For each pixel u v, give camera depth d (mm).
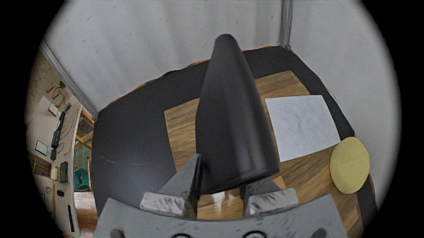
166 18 385
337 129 362
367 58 167
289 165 343
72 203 342
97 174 390
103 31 299
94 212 919
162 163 400
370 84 191
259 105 55
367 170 162
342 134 346
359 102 273
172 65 586
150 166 398
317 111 410
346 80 325
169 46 495
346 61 285
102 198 335
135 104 541
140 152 426
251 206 51
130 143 448
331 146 336
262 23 512
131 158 418
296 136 382
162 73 601
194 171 82
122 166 404
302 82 490
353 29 171
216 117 78
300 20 421
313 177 306
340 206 215
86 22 215
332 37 297
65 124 722
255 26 516
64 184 406
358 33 160
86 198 1016
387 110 133
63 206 310
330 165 301
